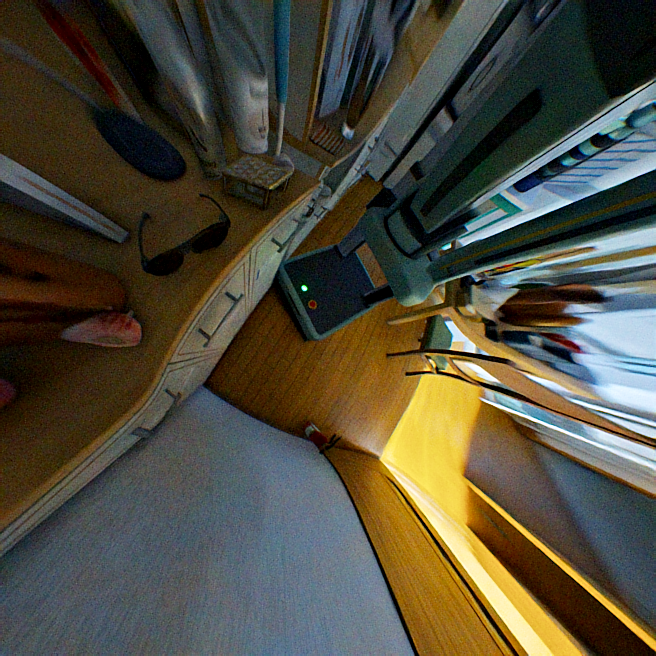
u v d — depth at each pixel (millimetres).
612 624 1355
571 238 265
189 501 264
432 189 221
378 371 1256
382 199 533
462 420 1489
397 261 420
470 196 184
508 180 183
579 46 137
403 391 1304
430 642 439
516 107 150
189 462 303
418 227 335
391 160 1577
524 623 1180
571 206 264
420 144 1483
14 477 147
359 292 1018
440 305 812
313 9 248
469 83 1311
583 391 776
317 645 280
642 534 1652
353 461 843
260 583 263
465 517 1227
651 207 243
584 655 1081
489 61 1273
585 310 904
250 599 252
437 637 466
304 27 256
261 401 993
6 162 144
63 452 151
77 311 141
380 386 1238
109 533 228
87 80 235
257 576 264
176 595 225
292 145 354
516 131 153
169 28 172
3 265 121
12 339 137
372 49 325
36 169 194
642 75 127
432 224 267
